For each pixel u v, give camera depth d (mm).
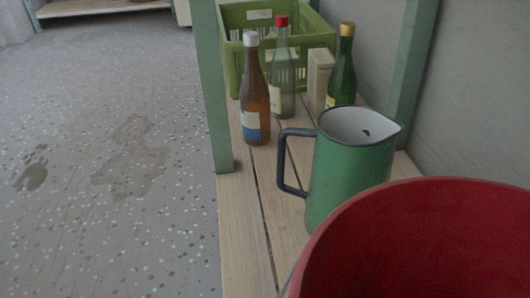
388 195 315
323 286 310
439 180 315
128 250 760
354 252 333
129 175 969
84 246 772
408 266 377
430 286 391
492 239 332
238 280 519
